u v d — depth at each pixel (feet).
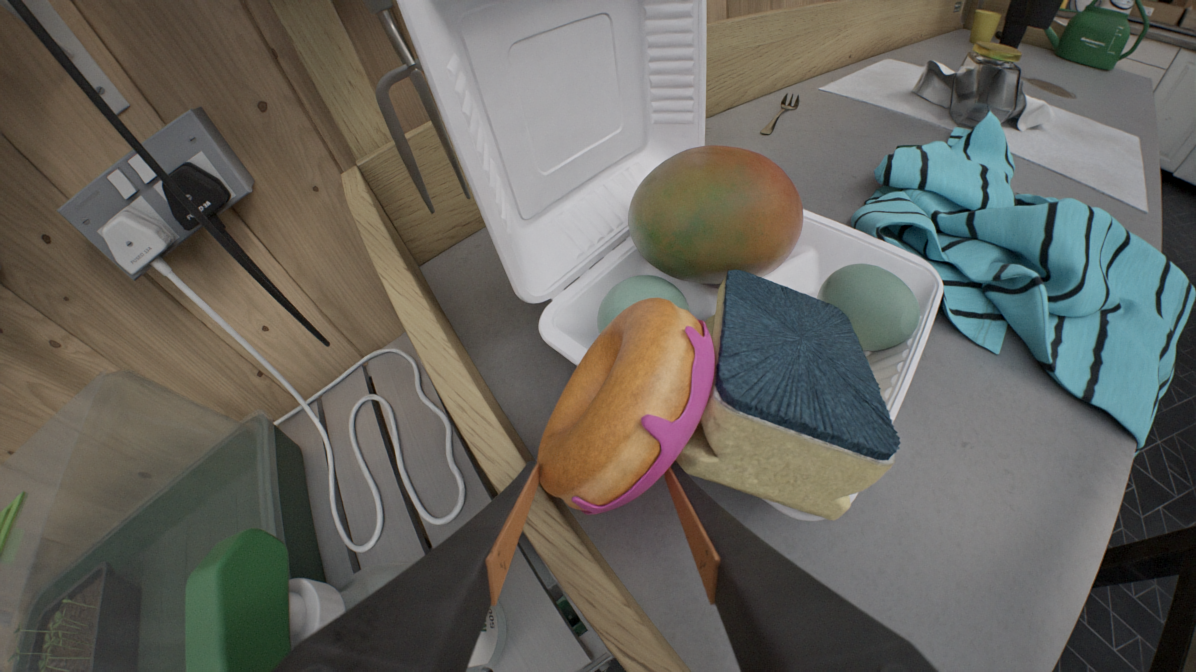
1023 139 1.246
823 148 1.400
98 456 1.039
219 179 0.845
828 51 1.892
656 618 0.588
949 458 0.620
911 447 0.657
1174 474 2.143
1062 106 1.447
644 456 0.412
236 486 1.251
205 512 1.195
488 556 0.272
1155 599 1.689
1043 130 1.278
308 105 0.993
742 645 0.199
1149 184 0.928
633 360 0.439
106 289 0.846
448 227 1.356
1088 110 1.389
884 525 0.587
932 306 0.695
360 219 0.818
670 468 0.484
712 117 1.732
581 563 0.501
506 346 1.044
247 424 1.221
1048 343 0.618
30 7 0.396
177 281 0.868
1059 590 0.413
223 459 1.208
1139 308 0.611
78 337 0.837
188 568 1.041
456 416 0.602
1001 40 2.249
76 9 0.470
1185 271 3.359
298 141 1.039
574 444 0.444
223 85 0.803
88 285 0.801
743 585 0.224
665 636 0.566
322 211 1.225
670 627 0.574
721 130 1.622
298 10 0.725
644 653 0.442
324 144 1.102
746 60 1.623
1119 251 0.676
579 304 0.929
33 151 0.548
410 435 1.340
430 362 0.646
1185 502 1.966
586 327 0.952
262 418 1.223
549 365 0.976
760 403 0.436
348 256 1.385
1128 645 1.609
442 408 1.389
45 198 0.617
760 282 0.736
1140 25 3.859
